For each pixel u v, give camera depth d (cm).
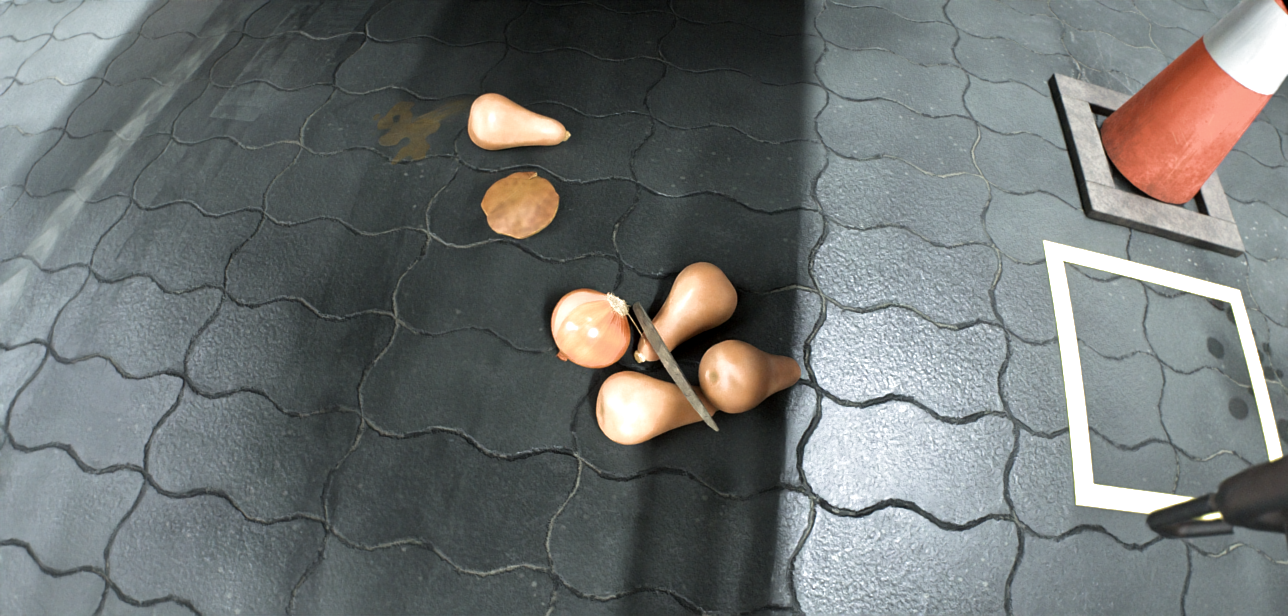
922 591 55.2
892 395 63.5
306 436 60.0
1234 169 81.6
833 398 63.3
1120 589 54.9
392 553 55.6
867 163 76.8
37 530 54.3
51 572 52.6
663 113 79.2
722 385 55.7
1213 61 60.4
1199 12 101.4
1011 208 74.9
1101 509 58.5
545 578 55.3
